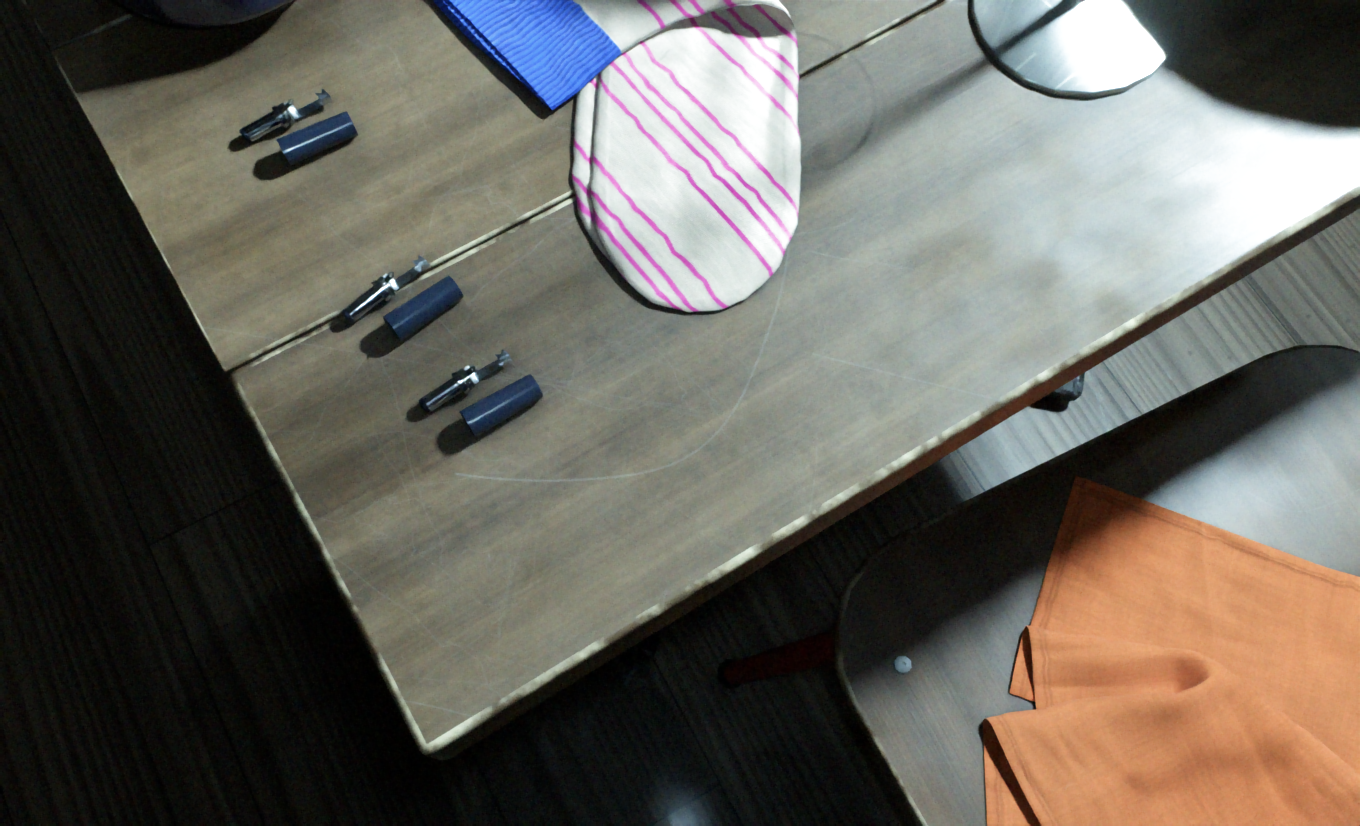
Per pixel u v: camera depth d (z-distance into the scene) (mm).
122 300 1208
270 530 1130
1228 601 663
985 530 676
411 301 382
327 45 425
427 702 348
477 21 423
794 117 413
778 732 1072
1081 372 413
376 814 1046
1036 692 642
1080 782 621
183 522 1132
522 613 357
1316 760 626
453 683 350
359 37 426
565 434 377
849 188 408
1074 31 423
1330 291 1227
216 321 388
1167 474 688
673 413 379
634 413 379
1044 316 392
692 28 423
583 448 375
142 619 1101
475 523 367
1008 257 400
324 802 1049
